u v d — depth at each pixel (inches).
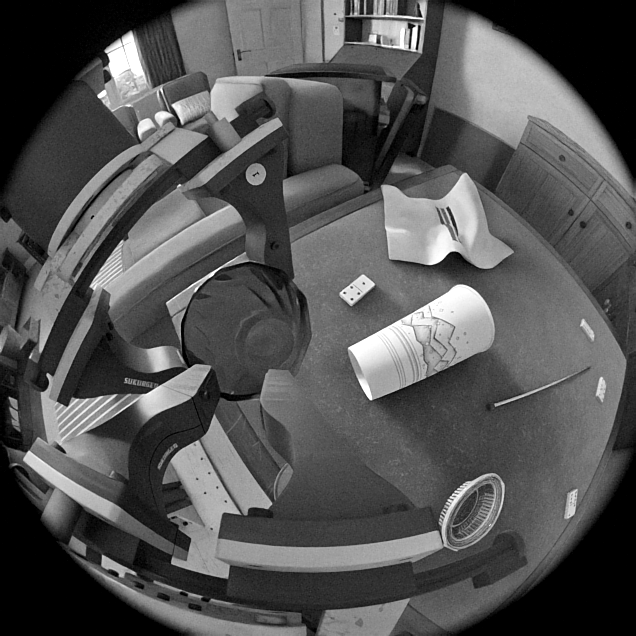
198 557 12.68
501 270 14.26
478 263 14.10
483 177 55.32
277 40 58.80
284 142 21.47
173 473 15.73
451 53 33.12
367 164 44.72
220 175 2.93
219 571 12.17
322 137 21.55
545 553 5.26
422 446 9.81
